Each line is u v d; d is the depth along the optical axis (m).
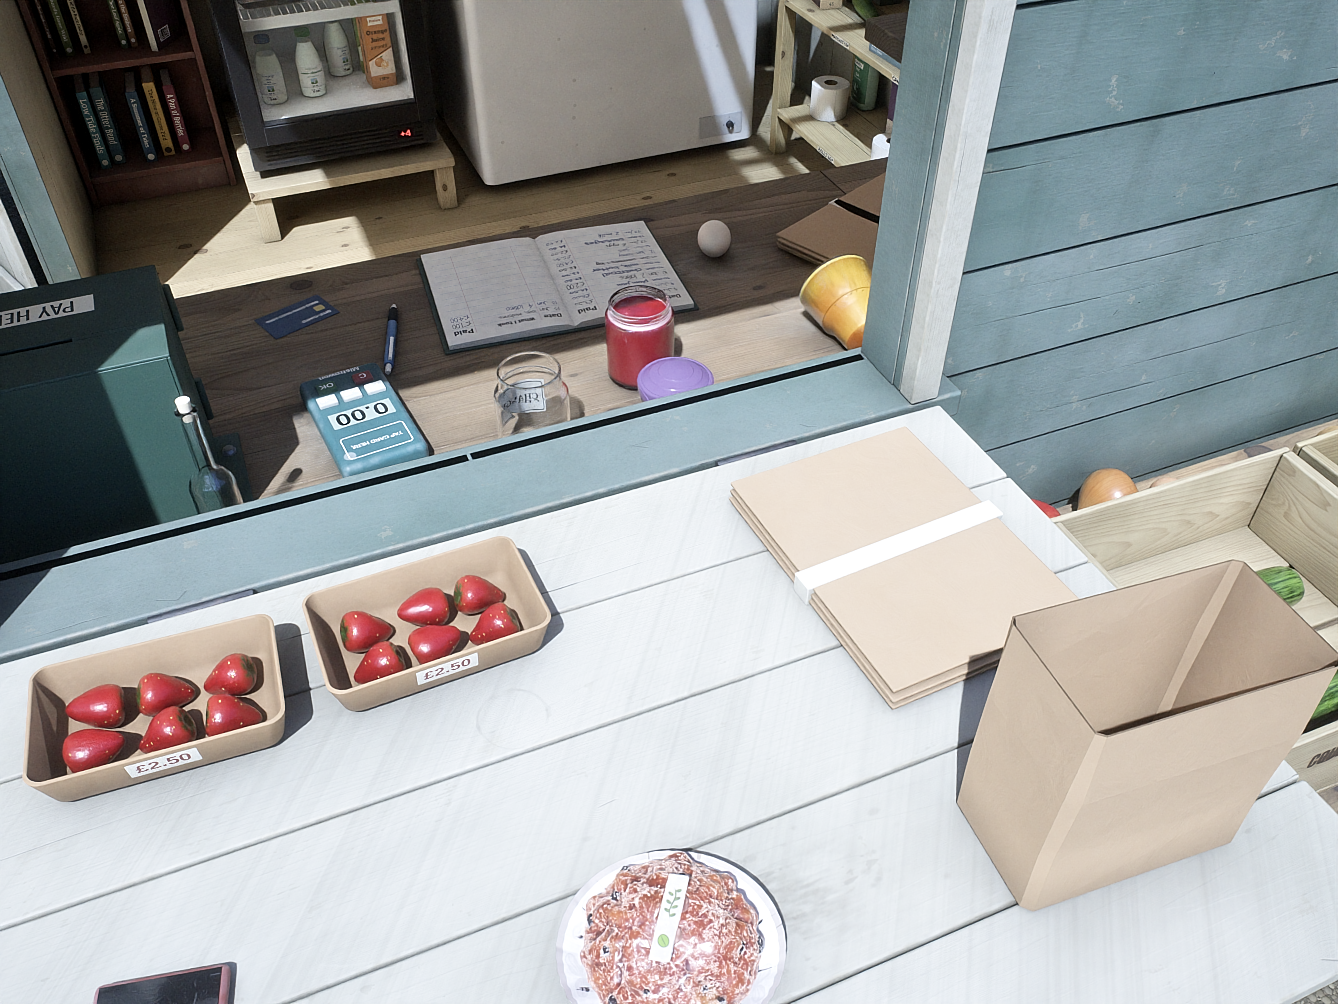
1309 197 1.200
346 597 0.866
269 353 1.324
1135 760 0.614
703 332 1.360
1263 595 0.673
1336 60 1.083
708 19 3.387
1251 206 1.173
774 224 1.554
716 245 1.451
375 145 3.261
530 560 0.934
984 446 1.243
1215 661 0.724
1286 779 0.782
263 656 0.849
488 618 0.847
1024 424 1.248
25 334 0.981
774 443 1.051
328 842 0.743
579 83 3.353
